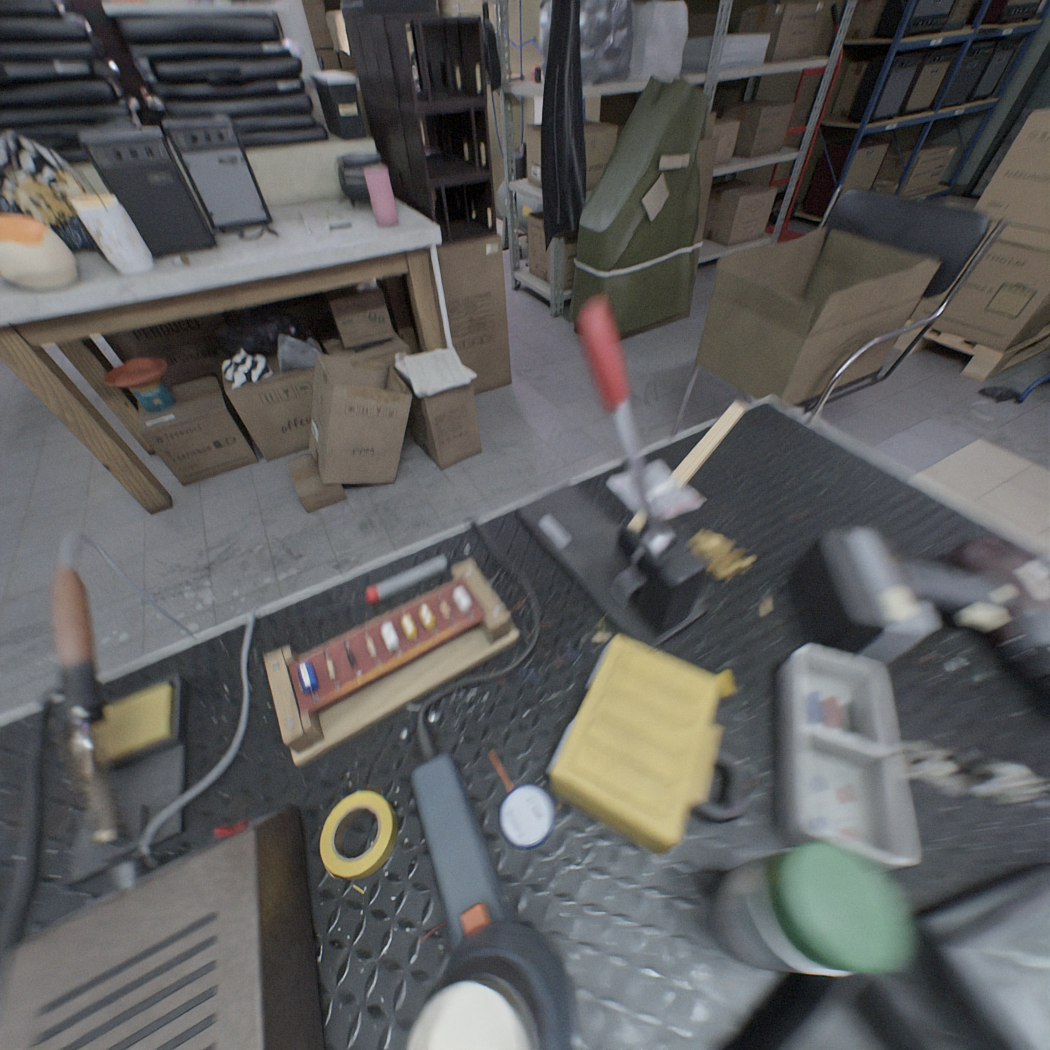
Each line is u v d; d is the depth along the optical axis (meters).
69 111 1.548
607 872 0.349
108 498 1.921
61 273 1.309
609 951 0.320
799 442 0.690
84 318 1.403
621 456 2.015
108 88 1.580
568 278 2.946
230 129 1.521
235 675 0.464
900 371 2.412
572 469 1.965
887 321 1.412
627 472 0.656
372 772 0.400
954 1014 0.299
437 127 2.019
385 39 1.544
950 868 0.347
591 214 2.338
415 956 0.321
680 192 2.368
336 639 0.488
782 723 0.411
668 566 0.410
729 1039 0.293
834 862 0.233
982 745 0.402
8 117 1.505
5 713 1.322
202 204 1.596
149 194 1.393
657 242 2.431
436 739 0.416
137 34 1.524
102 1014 0.247
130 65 1.843
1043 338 2.456
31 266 1.260
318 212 1.828
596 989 0.308
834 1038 0.290
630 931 0.326
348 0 1.701
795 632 0.478
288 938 0.292
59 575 0.402
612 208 2.250
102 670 1.400
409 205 1.952
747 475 0.644
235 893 0.277
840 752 0.380
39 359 1.405
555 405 2.302
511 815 0.364
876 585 0.428
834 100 3.775
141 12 1.565
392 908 0.338
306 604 0.519
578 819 0.372
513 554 0.560
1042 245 1.993
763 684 0.442
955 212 1.372
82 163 1.635
